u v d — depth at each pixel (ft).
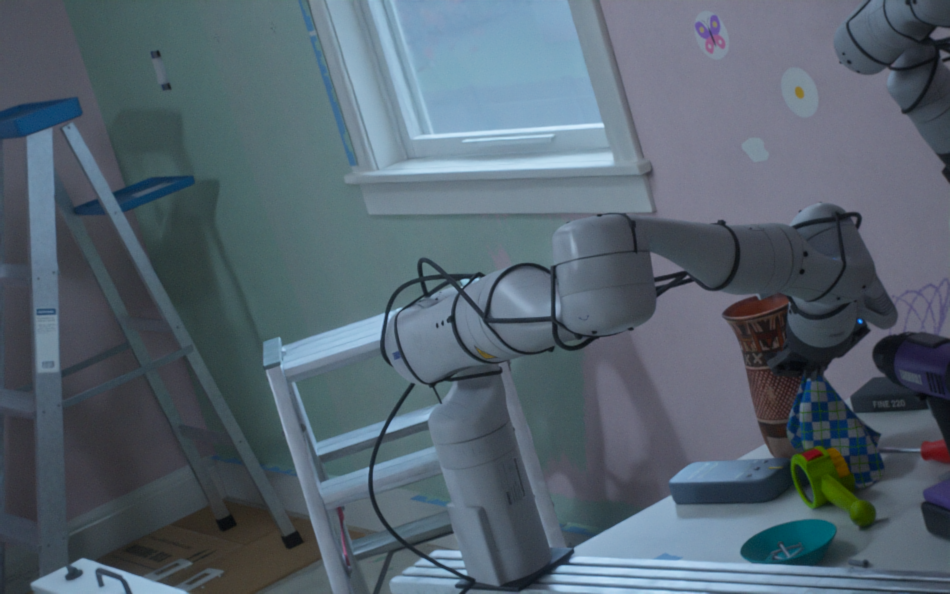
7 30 18.826
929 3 7.123
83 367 18.113
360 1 15.473
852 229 7.406
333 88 15.636
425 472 12.909
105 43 18.688
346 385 17.330
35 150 16.683
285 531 17.843
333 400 17.618
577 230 6.724
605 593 7.811
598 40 12.864
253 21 16.376
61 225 19.140
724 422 13.334
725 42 12.015
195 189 18.287
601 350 14.153
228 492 19.974
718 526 8.498
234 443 17.620
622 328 6.742
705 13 12.063
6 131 16.760
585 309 6.708
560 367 14.635
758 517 8.462
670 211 12.997
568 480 15.086
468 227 14.940
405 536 14.288
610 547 8.633
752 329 8.689
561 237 6.763
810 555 7.761
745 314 8.914
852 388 12.217
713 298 12.965
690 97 12.446
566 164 13.598
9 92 18.852
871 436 8.565
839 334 7.838
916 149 11.106
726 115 12.243
